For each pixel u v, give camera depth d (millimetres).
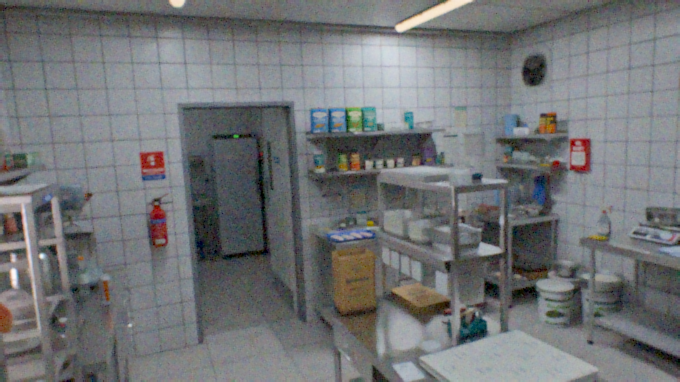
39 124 3441
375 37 4421
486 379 1585
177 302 3957
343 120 4156
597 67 4117
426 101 4712
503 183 1911
